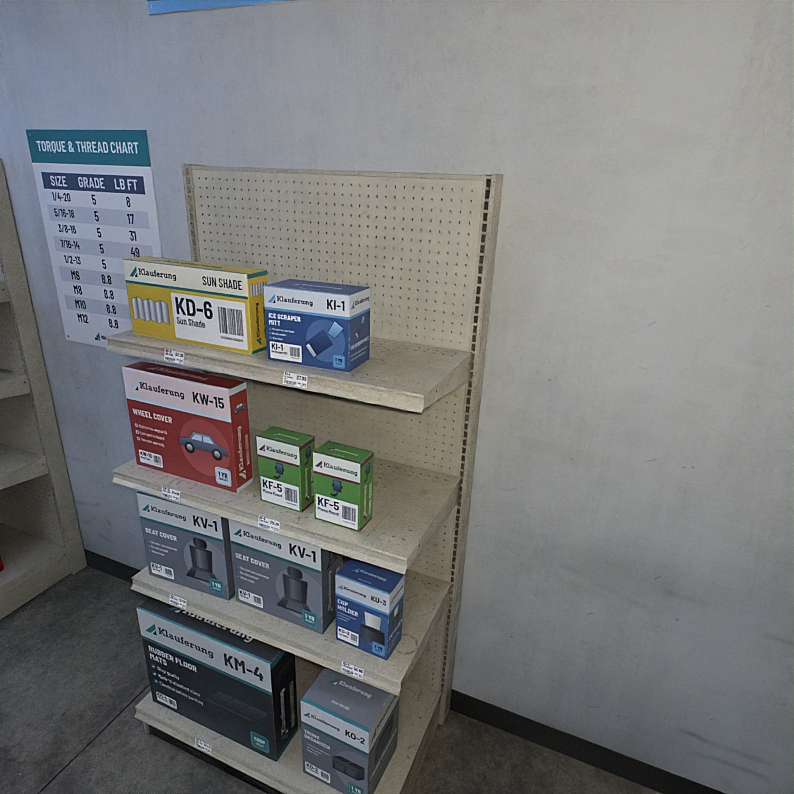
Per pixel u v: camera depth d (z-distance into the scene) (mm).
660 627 1596
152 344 1421
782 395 1279
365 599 1413
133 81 1693
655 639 1615
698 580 1505
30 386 2280
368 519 1372
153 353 1426
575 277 1373
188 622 1659
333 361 1270
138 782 1756
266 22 1470
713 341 1299
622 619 1636
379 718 1515
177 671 1732
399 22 1340
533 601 1741
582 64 1221
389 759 1685
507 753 1890
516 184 1356
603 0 1169
